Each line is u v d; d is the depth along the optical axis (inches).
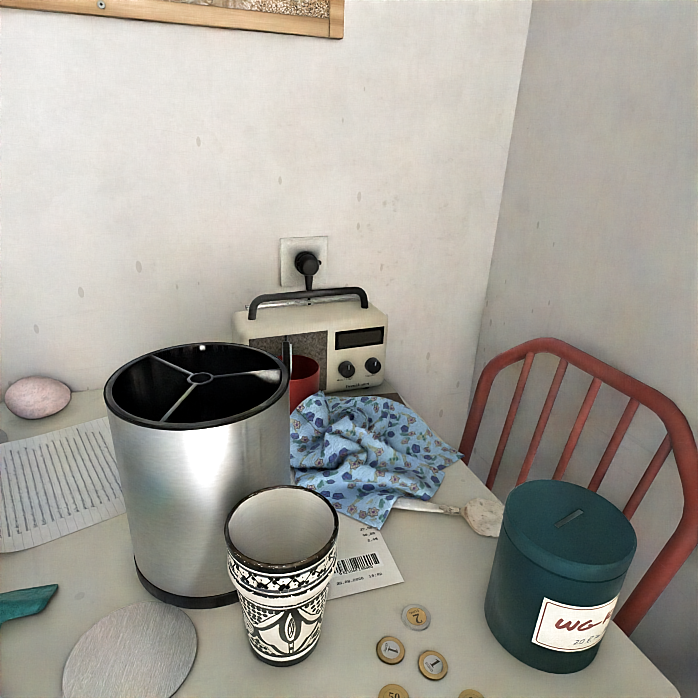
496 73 32.68
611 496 30.60
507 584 15.93
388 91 30.66
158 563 17.04
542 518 15.60
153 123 26.89
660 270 25.88
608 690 15.59
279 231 31.72
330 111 29.91
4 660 15.76
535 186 33.33
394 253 35.32
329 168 31.26
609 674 16.05
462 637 17.01
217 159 28.74
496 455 34.33
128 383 17.82
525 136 33.62
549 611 14.96
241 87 27.71
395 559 19.92
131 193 27.86
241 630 16.96
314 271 31.88
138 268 29.58
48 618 17.10
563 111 30.42
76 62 24.68
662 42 24.35
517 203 35.13
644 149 25.89
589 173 29.22
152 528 16.39
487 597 17.58
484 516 22.14
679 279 25.00
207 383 16.92
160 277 30.24
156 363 18.44
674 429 23.60
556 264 32.45
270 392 18.19
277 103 28.69
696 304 24.37
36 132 25.22
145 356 18.51
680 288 25.01
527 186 34.02
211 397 17.36
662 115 24.79
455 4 30.02
